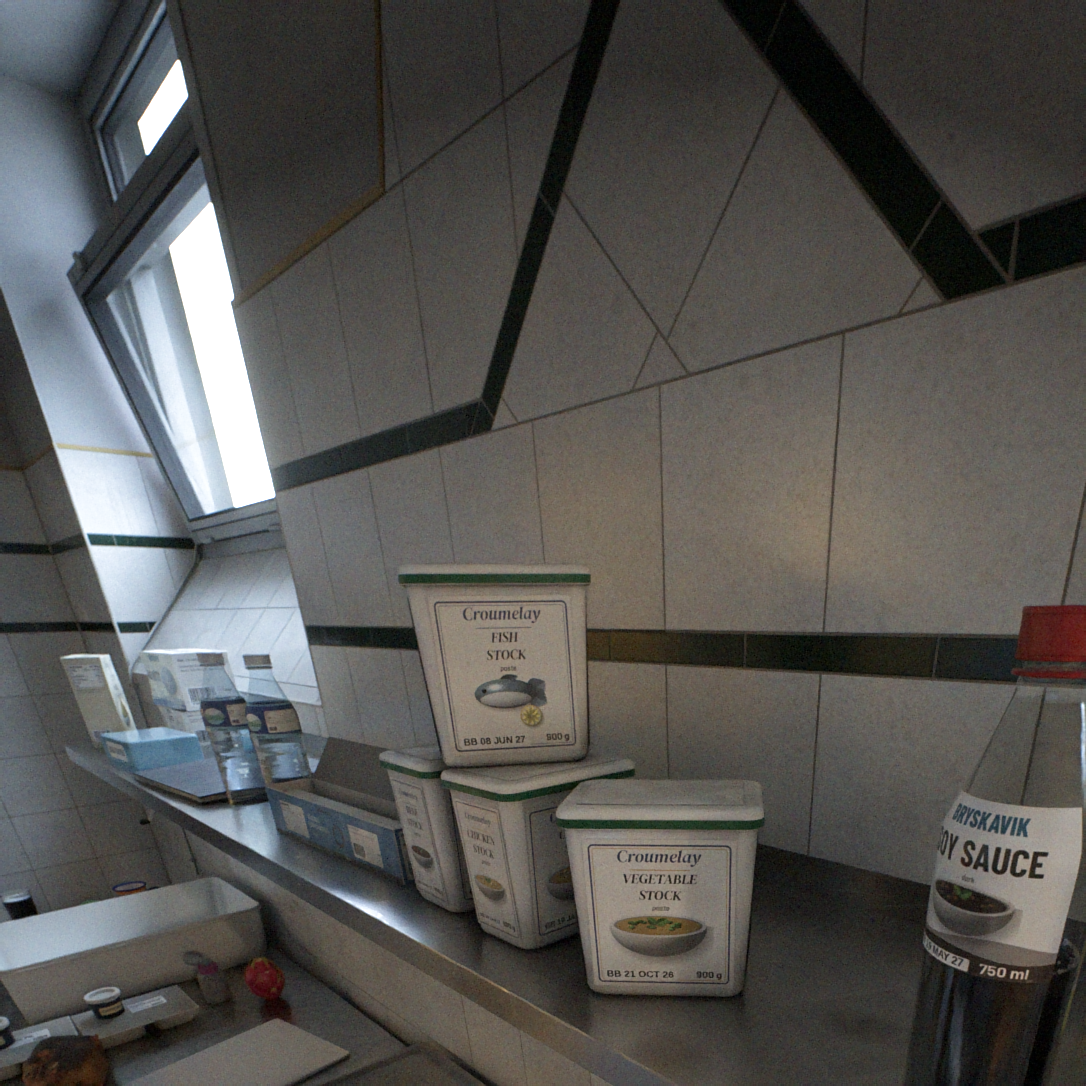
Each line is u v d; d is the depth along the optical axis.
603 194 0.652
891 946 0.638
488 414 0.844
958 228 0.485
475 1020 1.444
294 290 1.024
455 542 0.968
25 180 1.907
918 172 0.489
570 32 0.622
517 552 0.891
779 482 0.630
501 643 0.566
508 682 0.581
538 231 0.712
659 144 0.602
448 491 0.942
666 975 0.546
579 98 0.636
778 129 0.538
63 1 1.613
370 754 0.929
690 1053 0.489
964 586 0.557
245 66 0.943
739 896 0.511
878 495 0.578
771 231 0.565
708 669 0.752
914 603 0.587
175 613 2.323
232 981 2.022
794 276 0.565
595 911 0.523
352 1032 1.770
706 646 0.744
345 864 0.862
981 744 0.589
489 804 0.578
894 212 0.506
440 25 0.709
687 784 0.543
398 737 1.262
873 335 0.541
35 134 1.895
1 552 2.450
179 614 2.291
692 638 0.752
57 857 2.804
